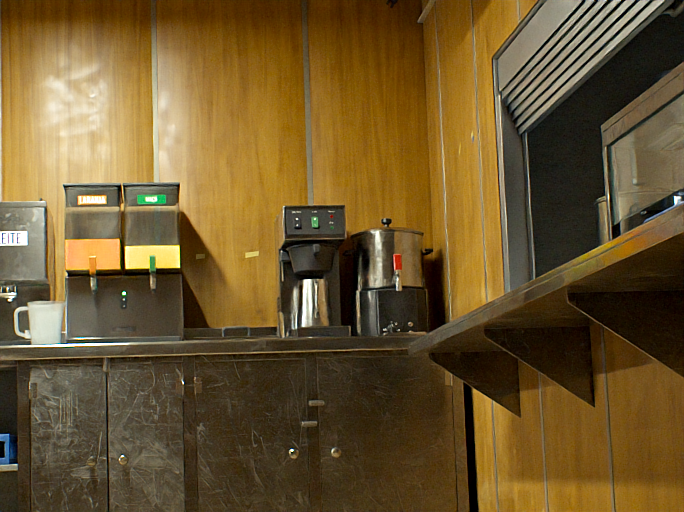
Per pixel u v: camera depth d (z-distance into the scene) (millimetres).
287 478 4797
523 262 4486
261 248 5502
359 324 5248
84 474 4711
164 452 4756
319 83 5633
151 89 5540
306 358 4866
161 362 4810
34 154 5442
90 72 5518
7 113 5452
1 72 5473
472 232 4901
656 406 3127
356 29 5687
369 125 5634
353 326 5300
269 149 5566
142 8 5584
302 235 5113
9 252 5001
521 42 4272
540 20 4060
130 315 5103
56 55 5511
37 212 5035
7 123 5446
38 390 4732
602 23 3618
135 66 5545
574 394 3567
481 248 4771
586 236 4691
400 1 5729
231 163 5537
